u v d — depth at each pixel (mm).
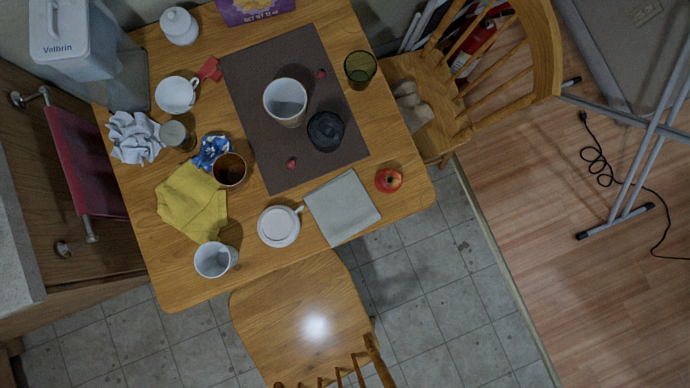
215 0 826
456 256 1597
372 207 873
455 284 1581
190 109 878
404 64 1234
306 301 1132
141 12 924
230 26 931
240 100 909
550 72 792
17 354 1496
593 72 1698
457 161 1648
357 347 1116
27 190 795
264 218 823
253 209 878
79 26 673
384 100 915
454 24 1416
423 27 1162
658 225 1619
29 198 791
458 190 1634
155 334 1548
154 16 954
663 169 1652
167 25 858
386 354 1543
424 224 1614
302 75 919
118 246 1037
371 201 876
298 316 1126
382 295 1574
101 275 922
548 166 1651
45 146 906
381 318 1561
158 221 873
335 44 933
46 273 756
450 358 1542
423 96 1220
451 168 1647
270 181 883
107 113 906
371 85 920
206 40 933
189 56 927
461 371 1535
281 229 821
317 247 867
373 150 898
